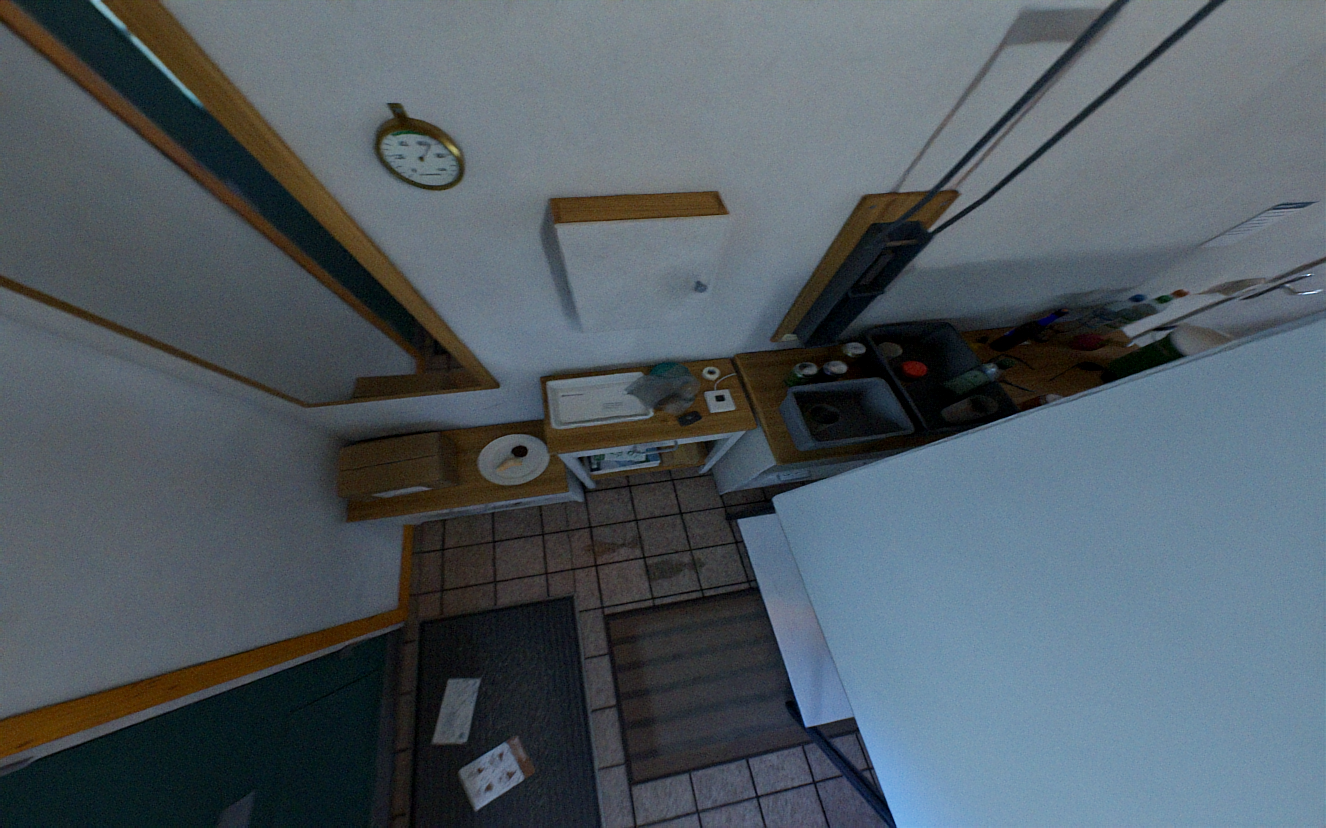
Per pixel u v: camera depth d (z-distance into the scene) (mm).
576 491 1635
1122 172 732
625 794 1333
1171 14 484
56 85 375
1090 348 1264
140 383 837
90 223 508
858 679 833
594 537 1752
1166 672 319
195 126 424
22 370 671
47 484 673
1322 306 1692
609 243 610
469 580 1637
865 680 805
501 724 1403
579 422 1101
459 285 753
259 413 1105
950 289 1056
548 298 832
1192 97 601
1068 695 401
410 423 1390
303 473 1213
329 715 1132
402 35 394
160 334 728
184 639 821
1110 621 351
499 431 1512
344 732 1171
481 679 1467
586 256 629
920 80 514
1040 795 456
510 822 1281
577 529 1766
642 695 1469
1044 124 607
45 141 416
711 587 1676
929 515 540
